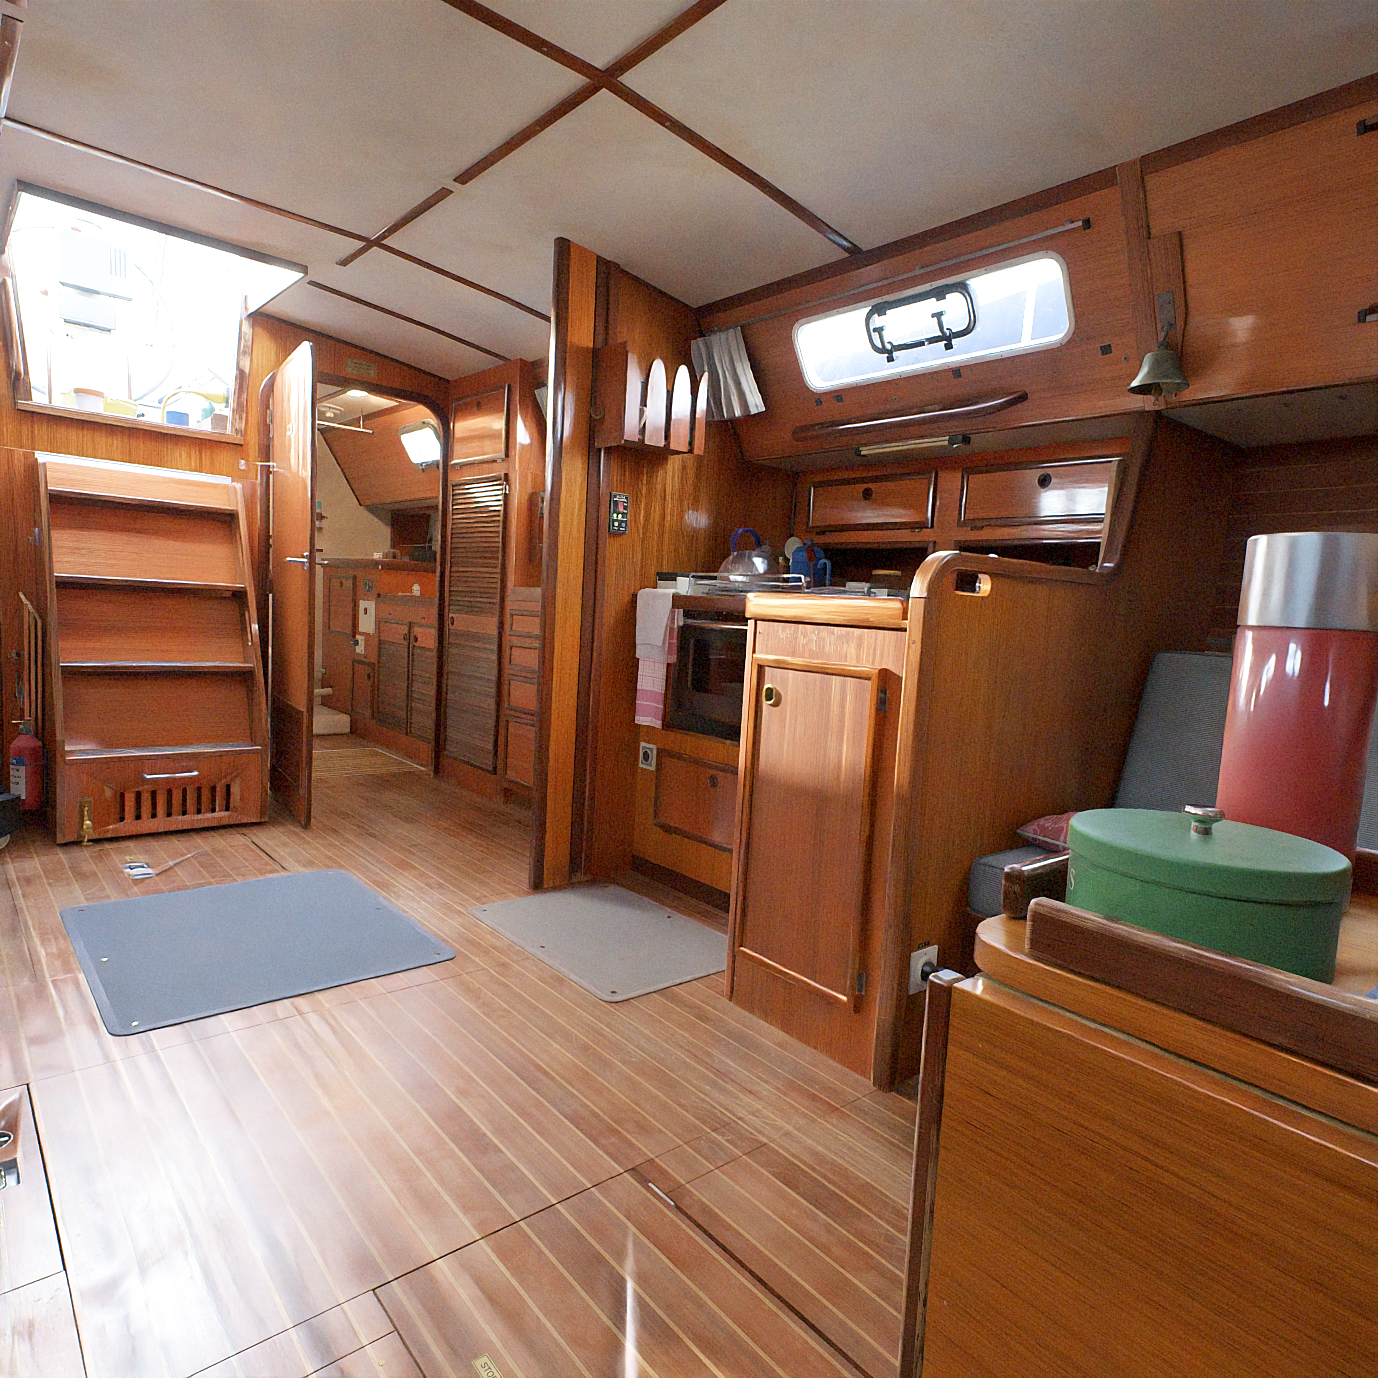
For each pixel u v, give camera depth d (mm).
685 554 3016
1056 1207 469
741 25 1656
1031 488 2591
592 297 2663
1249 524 2436
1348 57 1548
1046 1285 475
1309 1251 386
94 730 3108
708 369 2842
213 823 3228
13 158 2440
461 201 2461
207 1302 1148
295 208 2602
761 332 2779
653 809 2927
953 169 1991
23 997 1919
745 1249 1284
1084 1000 477
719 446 3058
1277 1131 393
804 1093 1699
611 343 2713
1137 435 2124
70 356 4168
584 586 2760
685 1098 1656
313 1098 1594
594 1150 1487
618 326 2744
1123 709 2209
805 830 1857
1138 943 455
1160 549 2236
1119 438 2415
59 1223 1274
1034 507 2585
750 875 1985
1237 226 1810
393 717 4925
